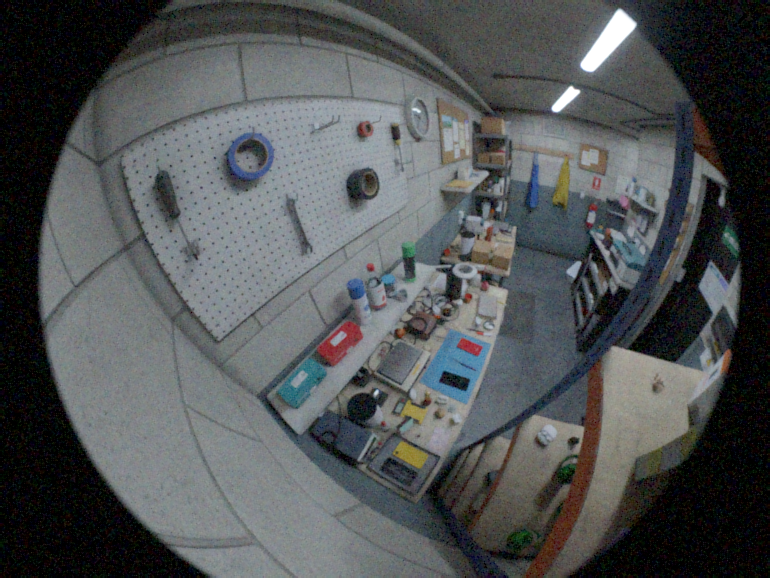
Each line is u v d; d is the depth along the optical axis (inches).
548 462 10.58
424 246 53.64
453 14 12.30
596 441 3.97
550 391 12.38
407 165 37.19
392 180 33.04
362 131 22.87
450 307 52.03
